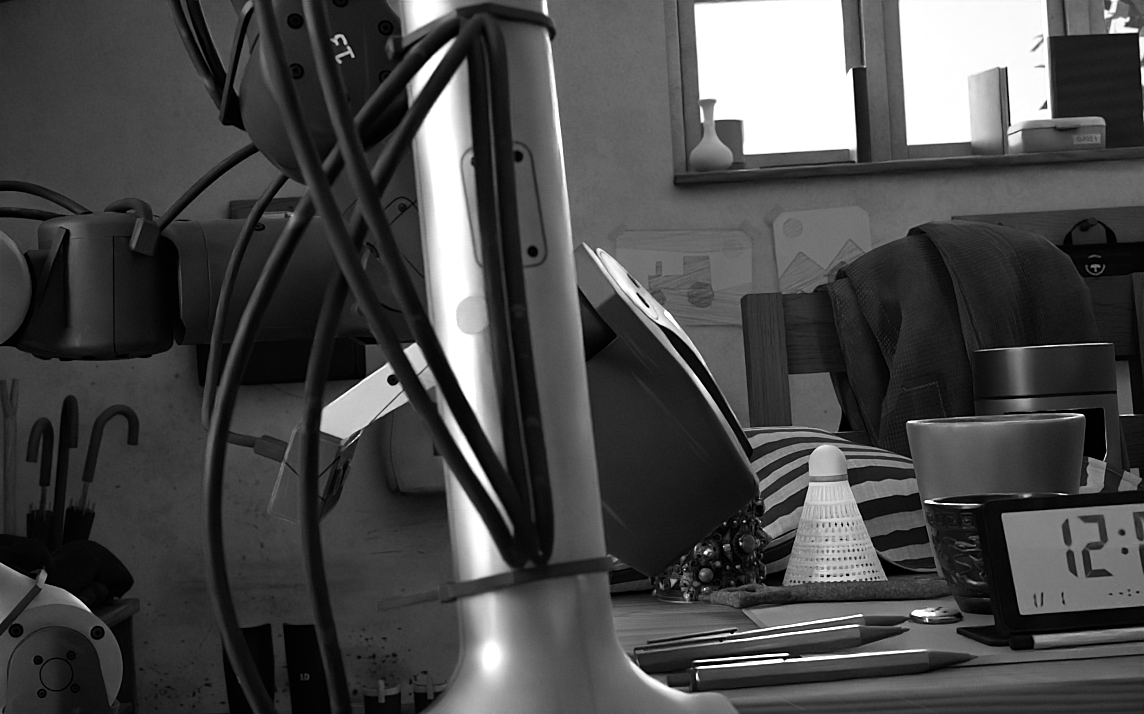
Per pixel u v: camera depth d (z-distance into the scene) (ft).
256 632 12.893
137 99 14.046
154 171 14.041
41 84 14.049
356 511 14.015
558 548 1.824
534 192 1.886
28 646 3.051
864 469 4.166
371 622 14.007
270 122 2.622
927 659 2.776
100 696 3.079
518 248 1.801
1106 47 14.679
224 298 2.999
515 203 1.808
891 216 14.028
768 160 15.159
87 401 14.026
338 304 1.779
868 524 4.121
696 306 14.014
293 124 1.711
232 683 12.905
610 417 2.601
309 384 1.775
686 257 14.018
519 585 1.814
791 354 6.017
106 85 14.048
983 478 3.727
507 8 1.892
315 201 1.714
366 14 2.598
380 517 14.014
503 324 1.784
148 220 3.192
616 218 14.031
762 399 5.958
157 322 3.241
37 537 13.241
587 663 1.812
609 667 1.826
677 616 3.560
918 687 2.674
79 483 14.021
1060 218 13.963
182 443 14.022
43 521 13.235
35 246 14.038
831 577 3.848
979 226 6.007
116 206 3.312
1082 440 3.795
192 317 3.256
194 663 14.007
